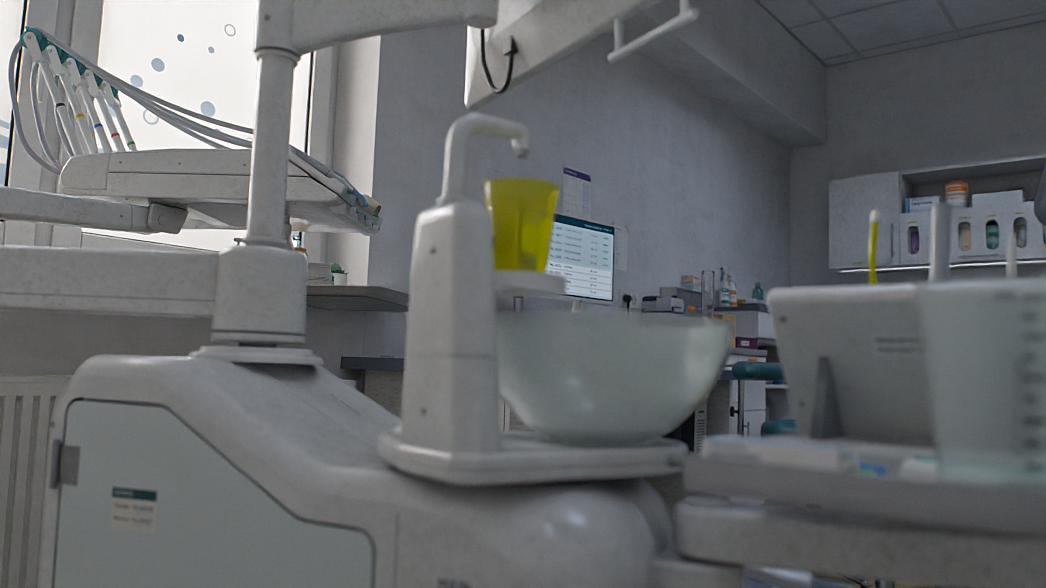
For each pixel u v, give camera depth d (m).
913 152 4.959
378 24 0.901
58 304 0.869
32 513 1.612
